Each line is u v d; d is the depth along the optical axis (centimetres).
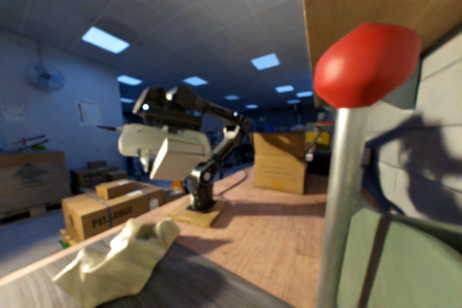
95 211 128.8
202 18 228.2
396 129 52.3
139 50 311.8
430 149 35.4
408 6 25.6
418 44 6.3
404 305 7.6
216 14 220.9
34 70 265.9
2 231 179.4
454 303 5.0
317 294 14.0
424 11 26.6
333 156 9.7
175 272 29.1
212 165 50.1
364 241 13.9
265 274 28.9
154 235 36.0
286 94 642.3
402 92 43.0
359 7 25.7
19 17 225.1
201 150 27.3
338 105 8.5
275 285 26.8
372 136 74.4
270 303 23.7
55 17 225.1
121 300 24.2
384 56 6.2
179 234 40.9
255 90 585.7
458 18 28.2
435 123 34.5
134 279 25.9
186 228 43.5
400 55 6.1
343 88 7.3
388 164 56.1
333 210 10.4
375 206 56.7
